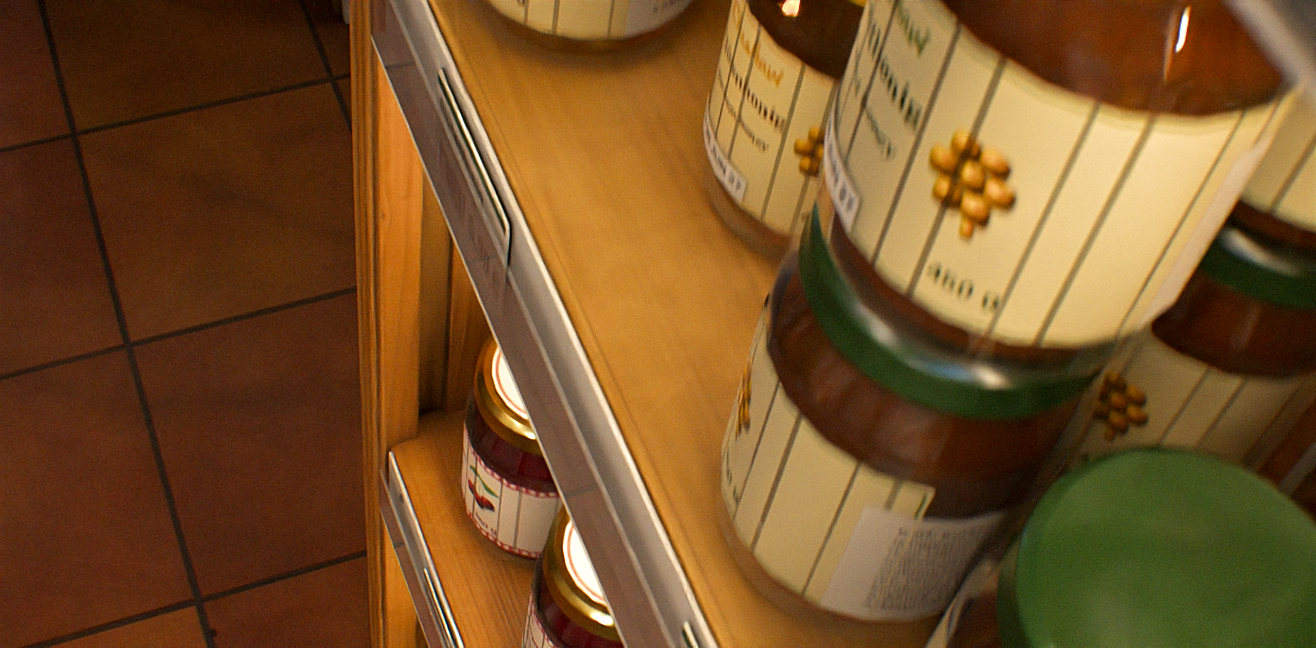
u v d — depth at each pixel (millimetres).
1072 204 259
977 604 309
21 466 1735
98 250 1912
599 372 425
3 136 1992
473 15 493
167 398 1809
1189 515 292
